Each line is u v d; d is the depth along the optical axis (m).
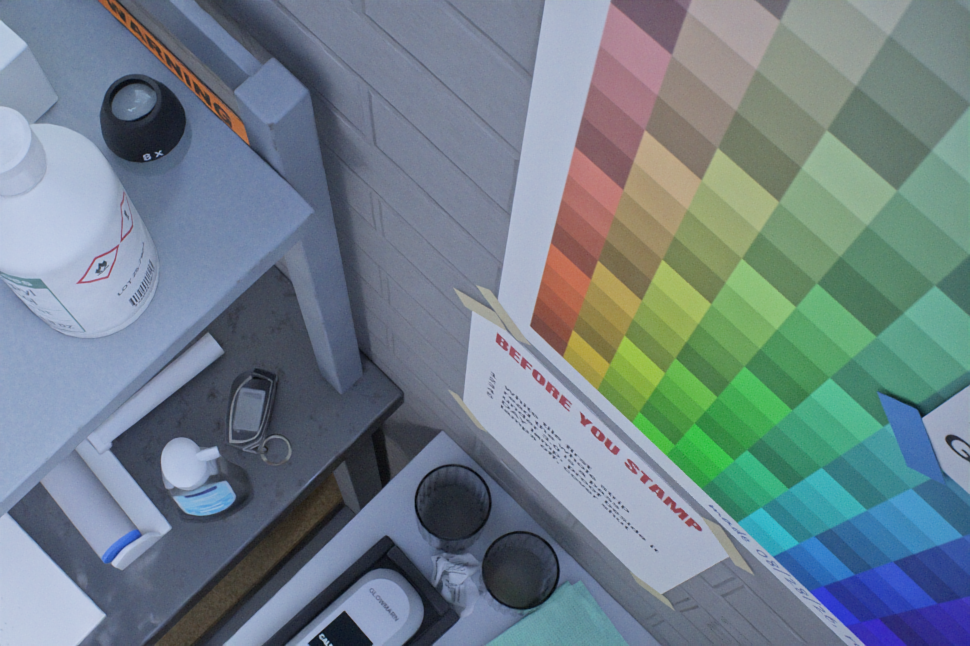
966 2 0.287
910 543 0.543
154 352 0.707
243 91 0.684
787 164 0.398
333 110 0.737
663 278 0.542
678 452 0.703
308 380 1.240
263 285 1.266
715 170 0.437
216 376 1.242
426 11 0.531
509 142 0.567
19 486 0.690
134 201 0.732
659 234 0.512
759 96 0.382
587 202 0.545
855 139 0.360
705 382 0.593
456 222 0.713
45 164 0.575
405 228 0.804
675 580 0.933
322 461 1.219
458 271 0.783
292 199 0.731
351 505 1.871
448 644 1.172
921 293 0.392
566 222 0.581
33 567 1.186
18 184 0.561
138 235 0.662
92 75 0.753
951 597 0.551
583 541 1.099
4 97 0.703
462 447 1.216
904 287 0.397
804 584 0.701
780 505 0.637
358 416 1.230
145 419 1.231
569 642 1.167
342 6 0.602
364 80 0.656
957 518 0.489
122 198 0.628
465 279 0.784
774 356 0.512
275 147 0.704
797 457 0.572
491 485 1.211
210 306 0.715
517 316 0.750
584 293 0.632
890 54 0.321
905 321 0.412
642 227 0.520
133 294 0.682
